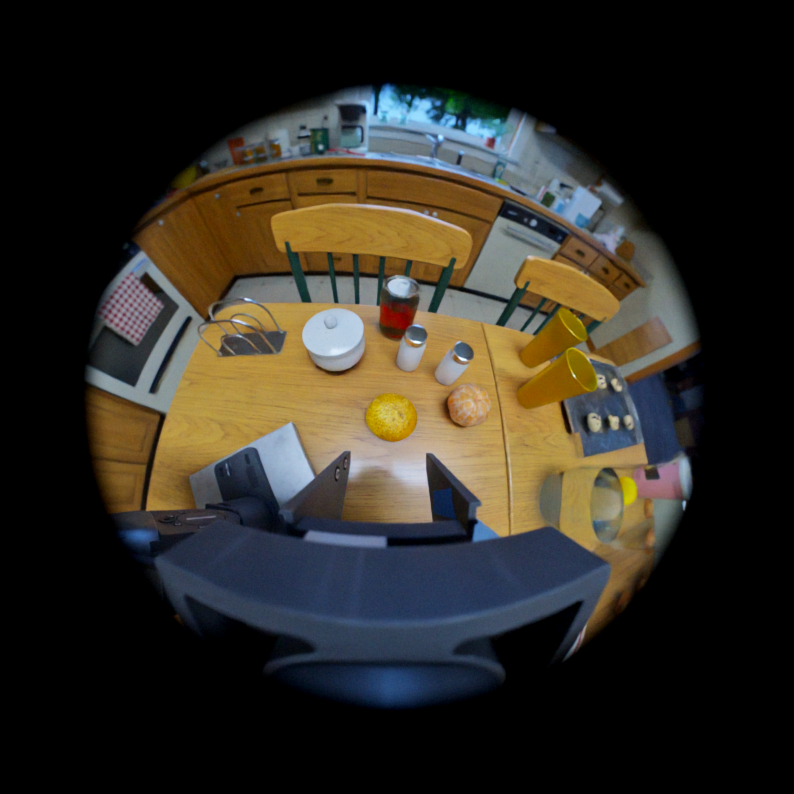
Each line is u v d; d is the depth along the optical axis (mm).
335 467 85
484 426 286
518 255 1073
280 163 555
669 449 1317
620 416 346
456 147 744
